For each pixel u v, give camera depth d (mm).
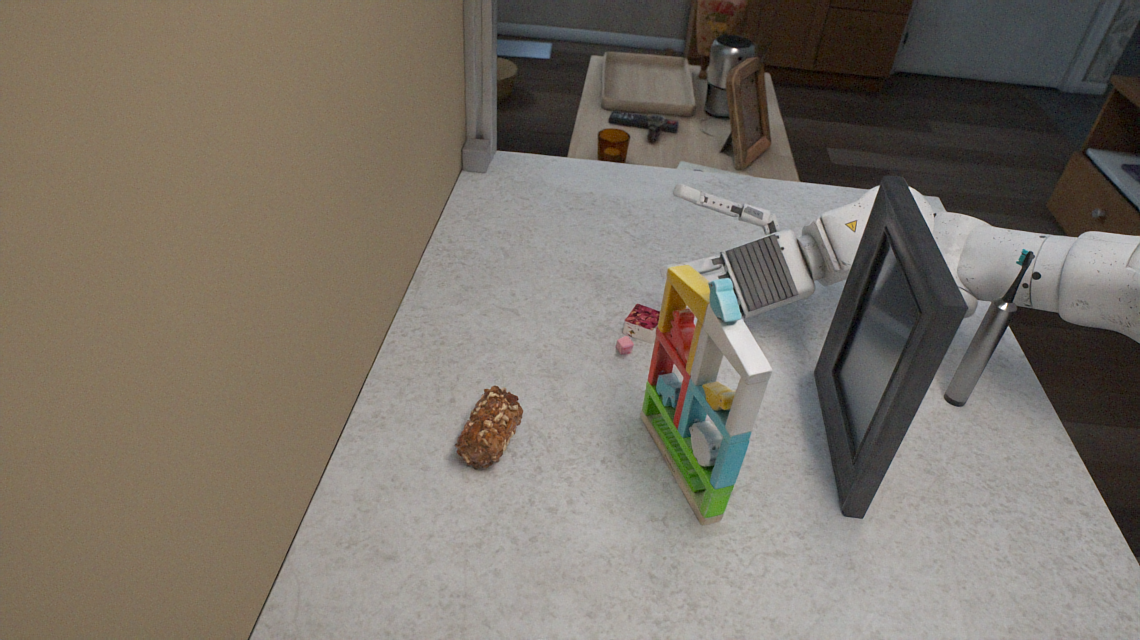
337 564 619
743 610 608
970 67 3626
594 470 712
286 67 523
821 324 905
